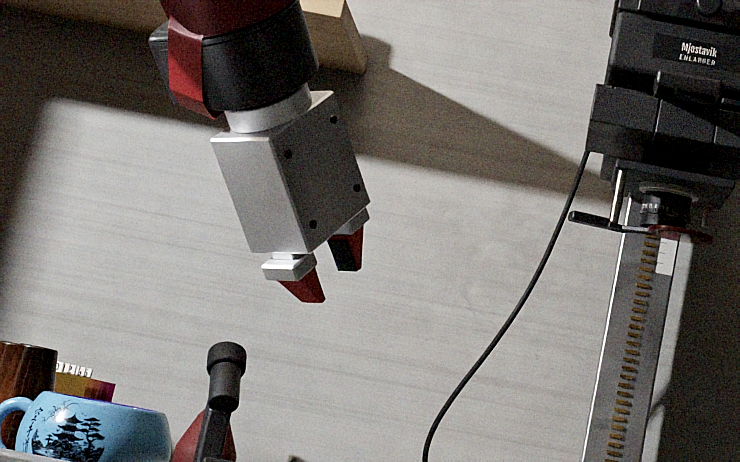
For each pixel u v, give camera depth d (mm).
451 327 1833
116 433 1269
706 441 1811
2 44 1892
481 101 1886
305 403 1814
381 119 1881
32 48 1892
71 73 1887
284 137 1169
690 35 1486
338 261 1257
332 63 1865
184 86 1167
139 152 1869
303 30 1171
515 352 1828
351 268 1253
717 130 1466
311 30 1732
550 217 1860
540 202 1863
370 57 1895
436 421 1721
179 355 1822
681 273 1849
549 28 1905
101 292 1836
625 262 1740
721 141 1464
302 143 1183
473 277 1845
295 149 1177
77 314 1830
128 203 1857
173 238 1849
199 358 1822
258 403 1813
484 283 1844
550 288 1843
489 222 1858
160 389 1815
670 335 1834
